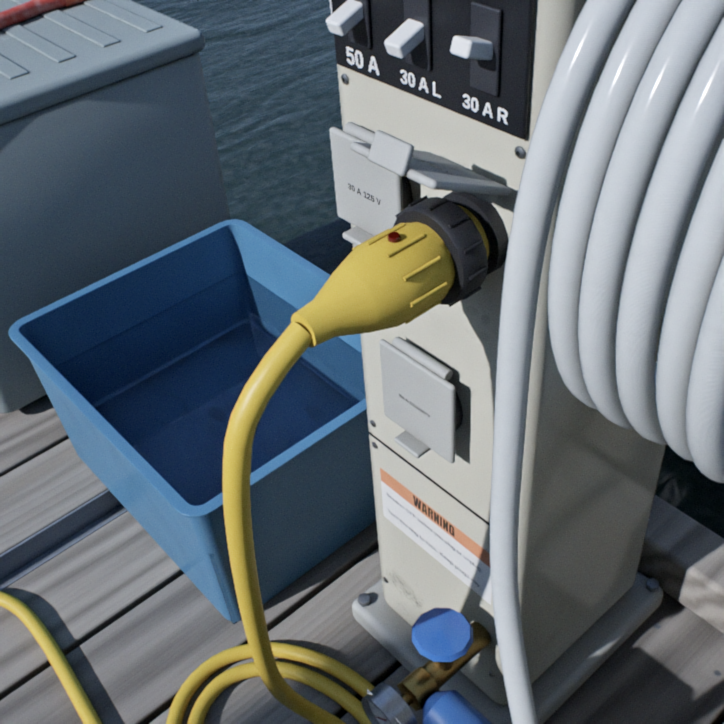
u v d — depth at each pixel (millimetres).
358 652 1056
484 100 527
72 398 1066
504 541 645
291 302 1317
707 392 442
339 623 1088
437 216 550
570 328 505
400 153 499
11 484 1295
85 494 1272
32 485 1291
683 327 439
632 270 440
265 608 1110
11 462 1329
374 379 804
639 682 1006
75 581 1158
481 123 544
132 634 1094
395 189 610
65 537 1261
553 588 862
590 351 493
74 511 1250
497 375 557
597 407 551
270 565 1072
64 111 1208
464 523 805
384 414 822
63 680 1035
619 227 437
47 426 1383
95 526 1277
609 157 440
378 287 528
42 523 1236
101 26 1320
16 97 1153
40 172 1225
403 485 862
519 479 611
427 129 584
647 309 448
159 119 1311
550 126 453
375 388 811
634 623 1030
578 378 545
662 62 405
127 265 1393
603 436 769
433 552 882
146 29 1291
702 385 440
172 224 1415
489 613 854
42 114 1190
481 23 496
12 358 1332
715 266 416
